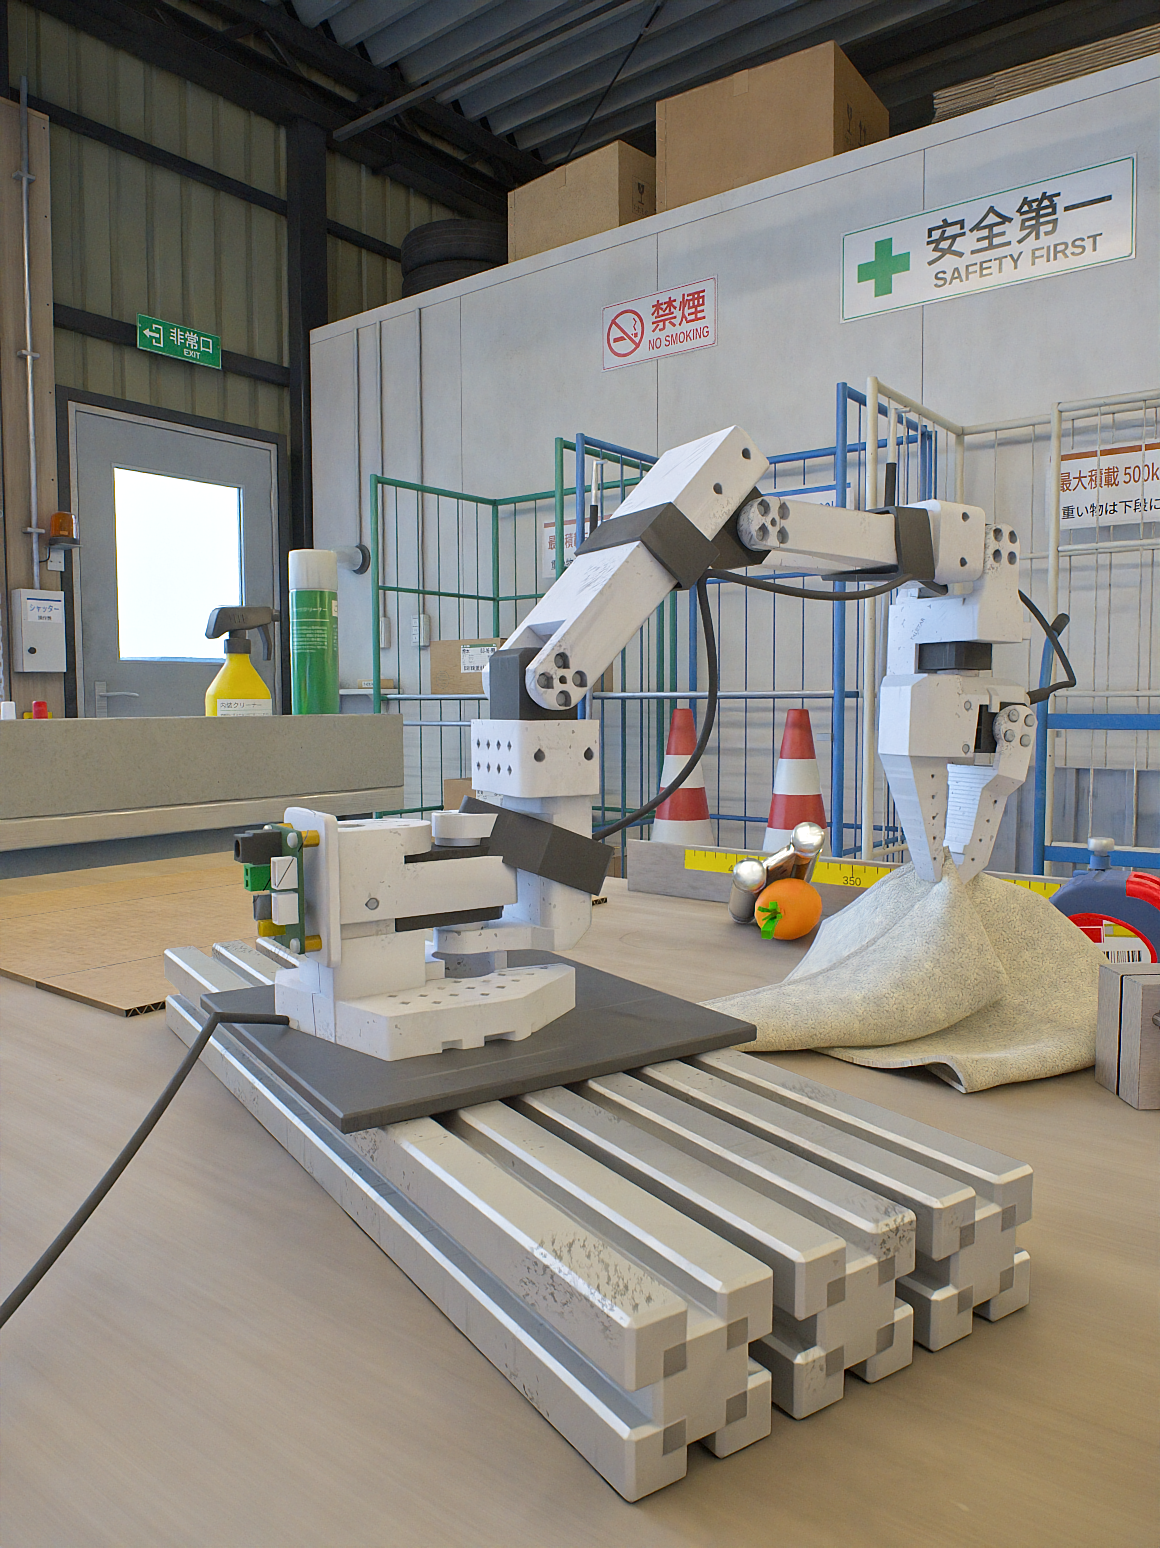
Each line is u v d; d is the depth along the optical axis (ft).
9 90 12.319
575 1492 0.742
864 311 10.357
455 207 17.969
